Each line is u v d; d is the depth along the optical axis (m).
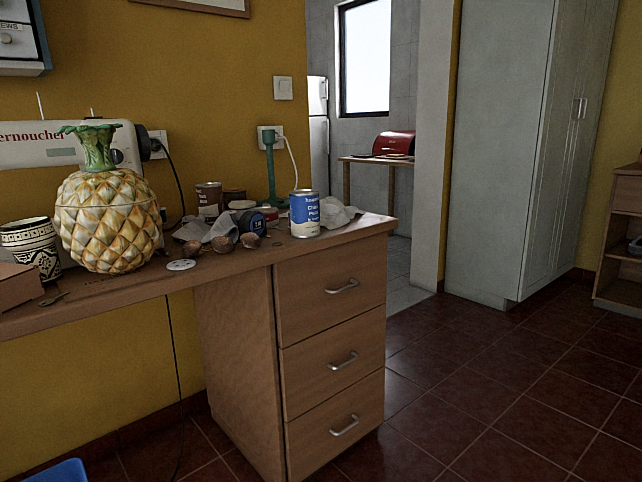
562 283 2.510
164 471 1.239
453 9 1.974
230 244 0.868
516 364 1.712
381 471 1.214
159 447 1.332
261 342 1.006
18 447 1.140
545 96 1.795
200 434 1.383
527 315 2.125
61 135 0.790
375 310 1.173
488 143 2.041
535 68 1.800
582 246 2.510
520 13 1.799
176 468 1.241
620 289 2.221
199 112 1.273
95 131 0.682
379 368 1.253
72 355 1.181
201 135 1.293
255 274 0.952
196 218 1.088
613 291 2.199
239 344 1.118
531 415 1.419
